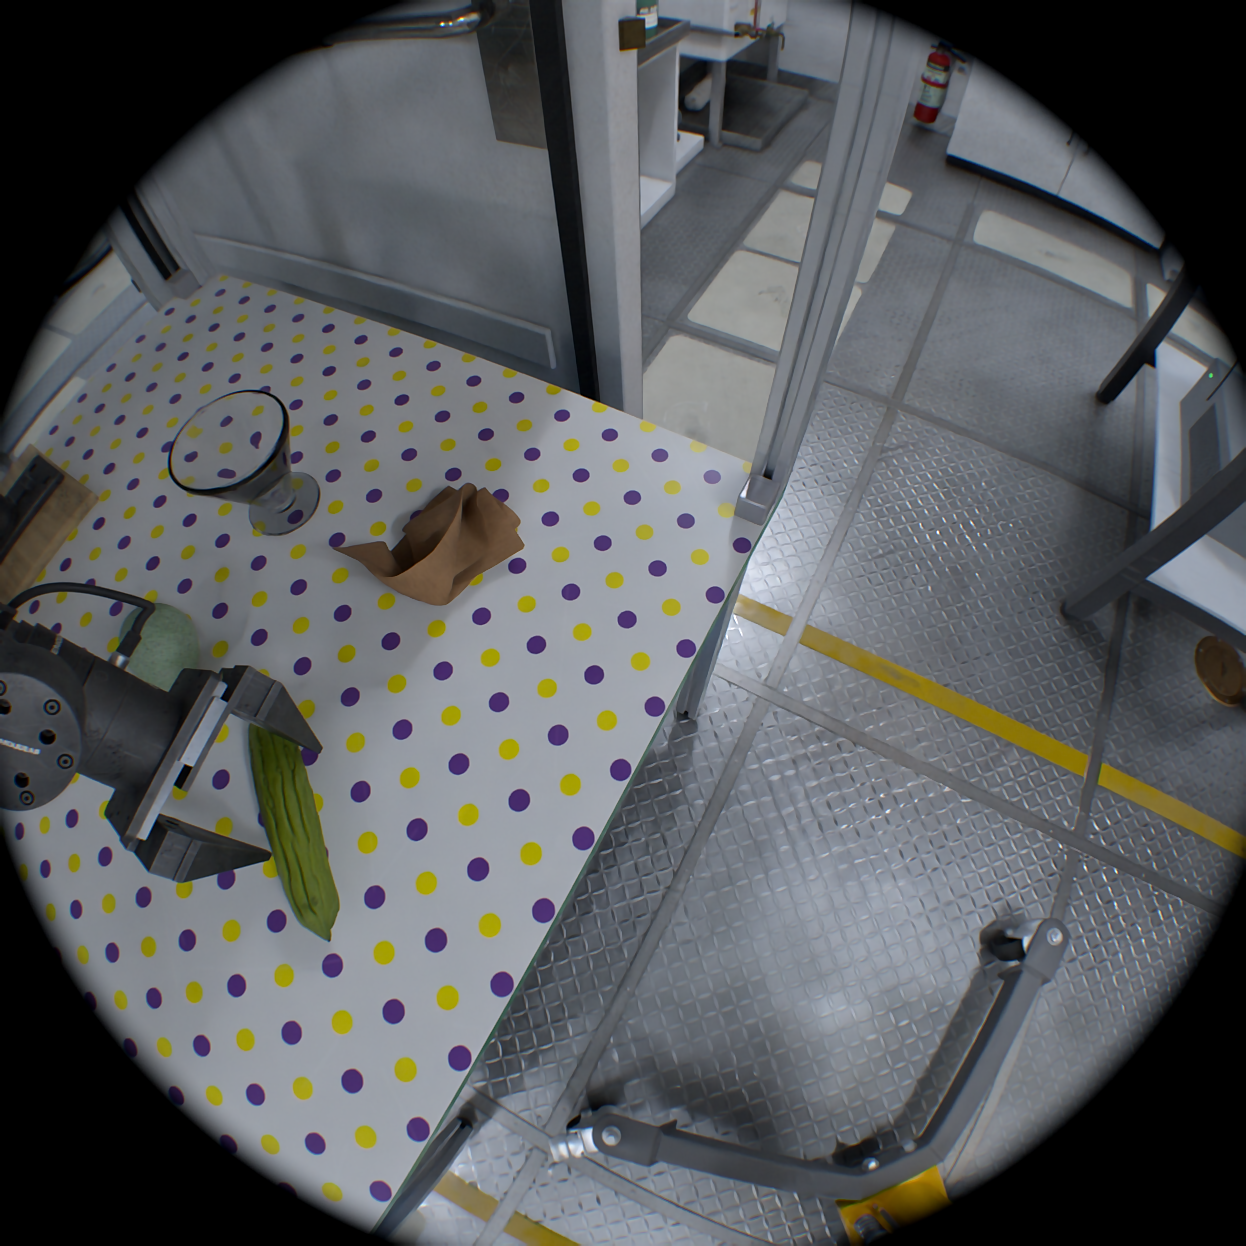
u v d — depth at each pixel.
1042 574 1.286
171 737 0.292
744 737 1.153
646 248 1.809
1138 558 0.999
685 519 0.498
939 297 1.688
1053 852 1.039
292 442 0.551
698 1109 0.894
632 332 0.664
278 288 0.888
